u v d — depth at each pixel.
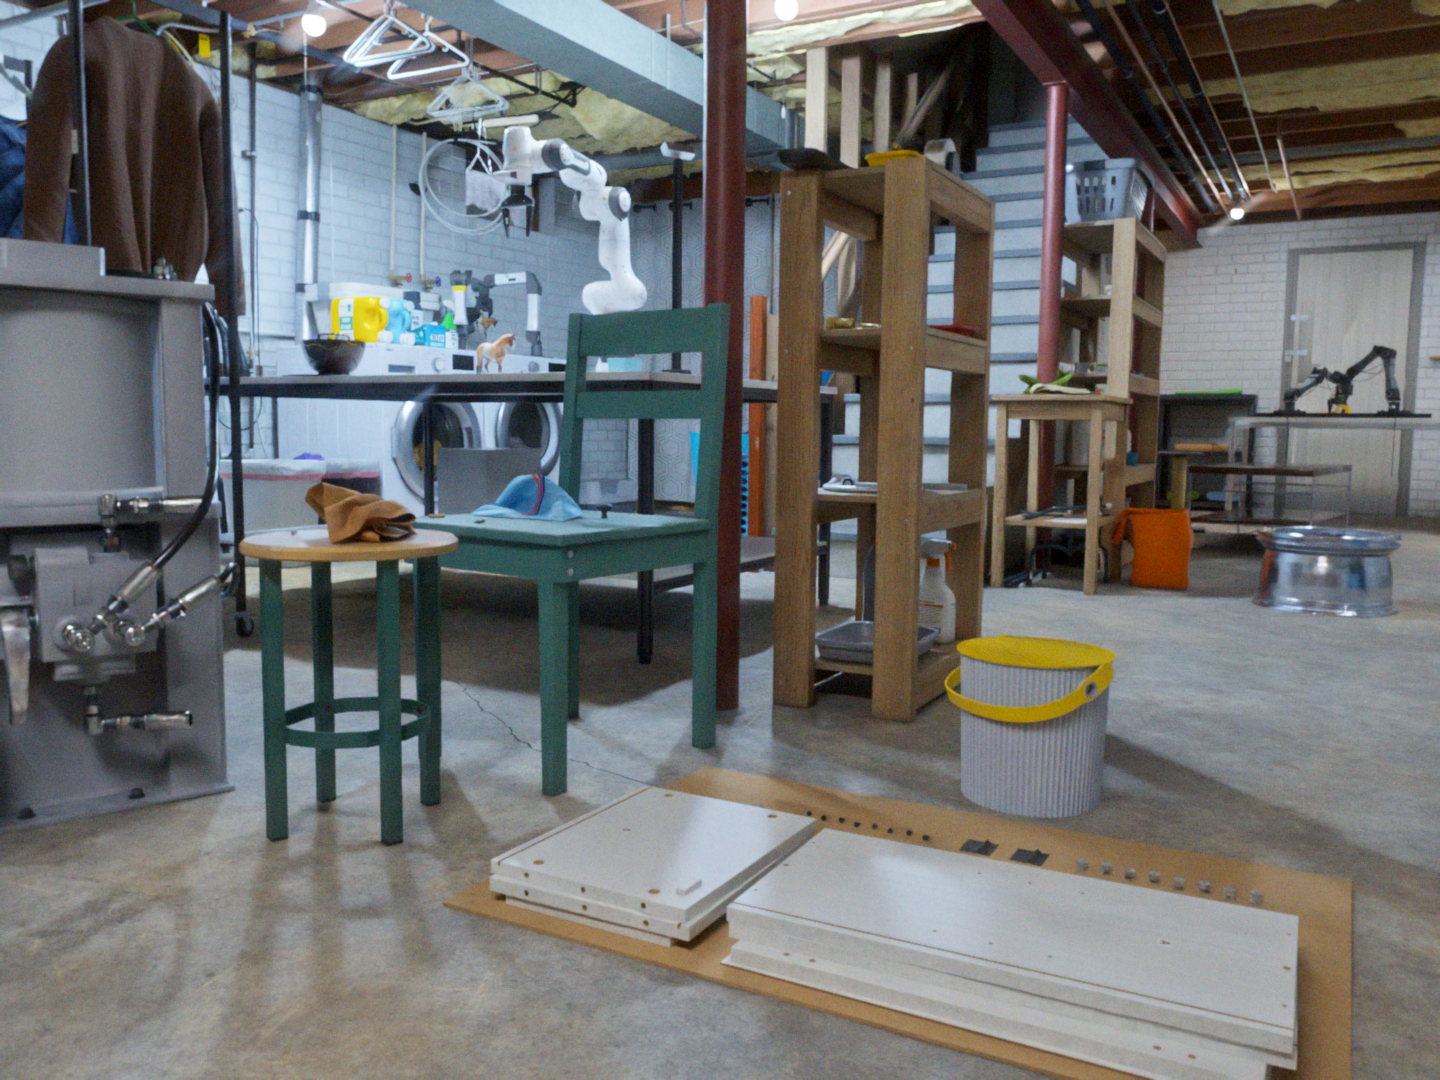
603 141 6.742
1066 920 1.313
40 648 1.698
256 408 5.400
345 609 3.803
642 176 7.712
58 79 2.786
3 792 1.782
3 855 1.634
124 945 1.359
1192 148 6.628
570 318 2.396
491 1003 1.233
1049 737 1.828
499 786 1.970
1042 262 4.951
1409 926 1.453
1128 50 5.205
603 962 1.330
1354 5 4.767
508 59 5.342
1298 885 1.565
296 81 5.818
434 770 1.864
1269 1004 1.125
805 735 2.318
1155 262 5.641
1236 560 5.559
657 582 3.007
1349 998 1.254
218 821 1.782
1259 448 9.062
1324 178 7.483
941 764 2.129
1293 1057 1.074
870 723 2.418
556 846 1.537
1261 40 4.943
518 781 1.999
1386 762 2.176
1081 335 5.881
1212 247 9.114
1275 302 8.928
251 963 1.318
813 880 1.420
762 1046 1.154
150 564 1.690
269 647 1.670
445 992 1.256
